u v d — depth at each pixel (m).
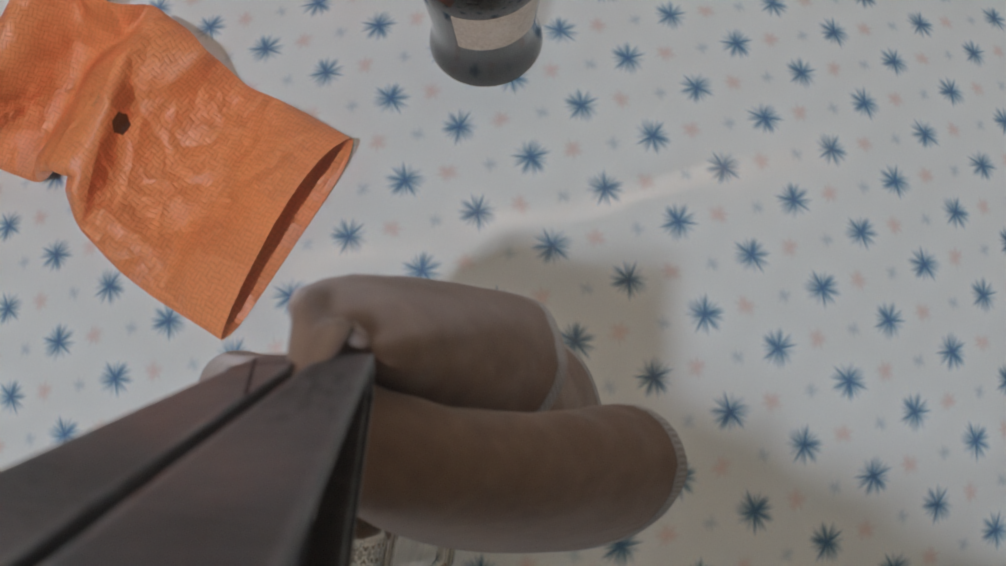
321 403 0.072
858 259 0.373
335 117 0.398
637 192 0.384
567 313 0.366
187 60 0.371
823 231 0.378
